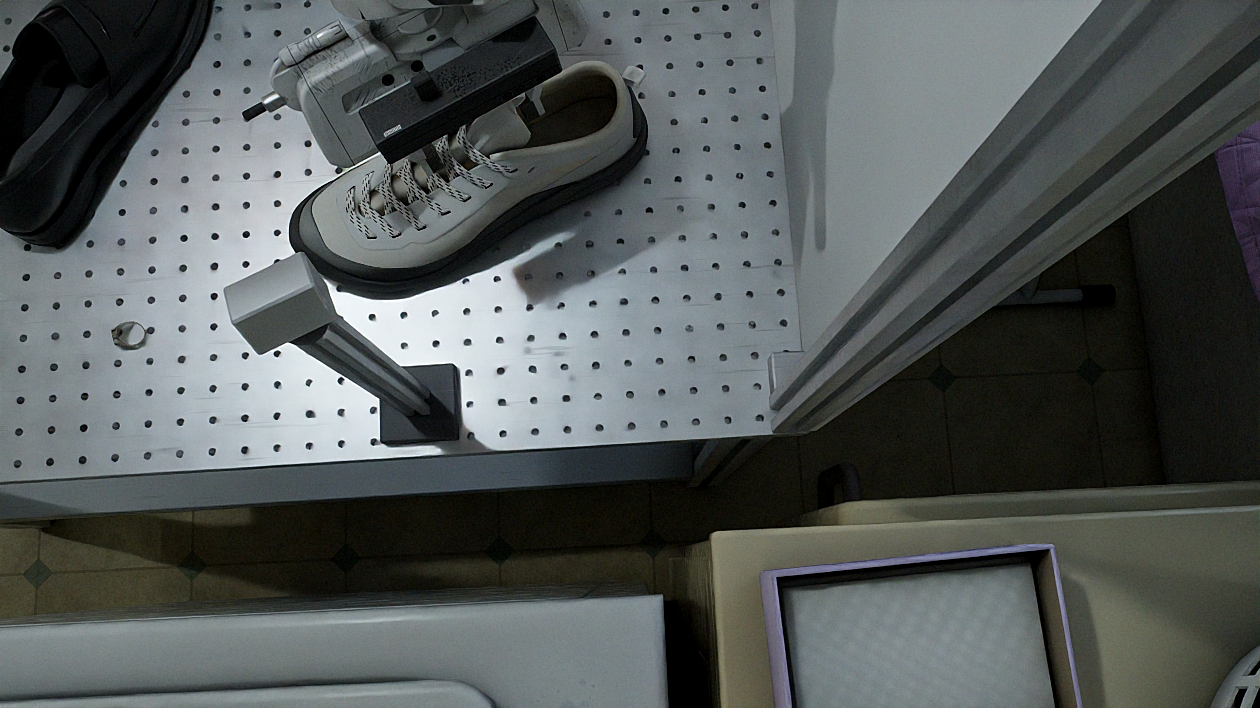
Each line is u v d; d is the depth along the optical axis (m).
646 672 0.691
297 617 0.700
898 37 0.523
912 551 0.705
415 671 0.691
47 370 0.852
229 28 0.908
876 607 0.657
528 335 0.858
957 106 0.442
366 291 0.865
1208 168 1.462
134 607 1.198
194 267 0.868
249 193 0.880
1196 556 0.704
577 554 1.604
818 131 0.735
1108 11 0.242
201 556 1.604
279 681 0.691
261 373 0.852
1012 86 0.381
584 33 0.733
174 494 1.386
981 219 0.334
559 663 0.692
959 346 1.664
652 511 1.616
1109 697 0.688
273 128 0.891
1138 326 1.670
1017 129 0.300
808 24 0.747
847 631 0.655
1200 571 0.703
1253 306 1.373
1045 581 0.656
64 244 0.872
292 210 0.877
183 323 0.860
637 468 1.392
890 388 1.651
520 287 0.865
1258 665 0.690
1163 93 0.228
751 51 0.904
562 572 1.599
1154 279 1.624
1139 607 0.698
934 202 0.381
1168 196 1.572
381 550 1.605
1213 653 0.693
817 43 0.720
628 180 0.882
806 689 0.648
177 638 0.695
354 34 0.688
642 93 0.899
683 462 1.394
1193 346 1.522
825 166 0.718
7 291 0.865
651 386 0.850
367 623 0.696
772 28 0.905
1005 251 0.366
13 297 0.864
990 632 0.655
